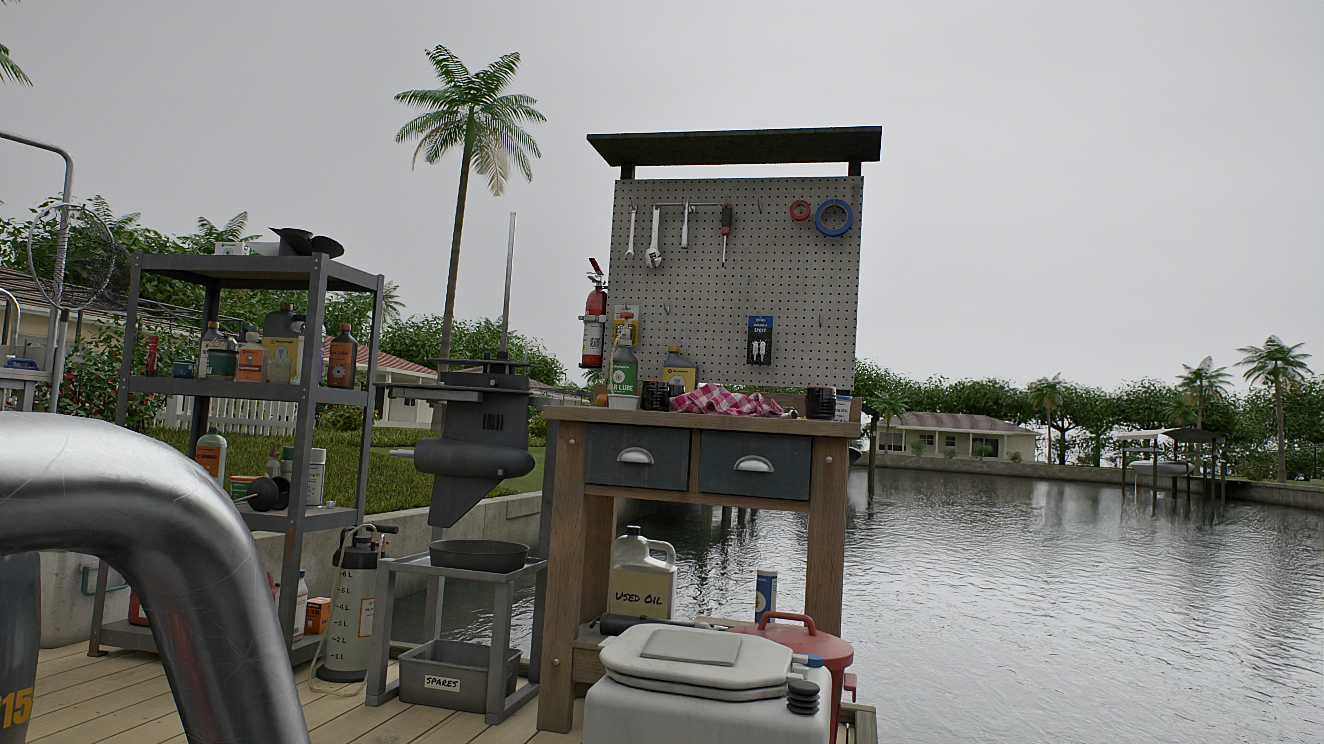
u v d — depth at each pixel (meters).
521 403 2.461
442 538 2.667
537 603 2.570
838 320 2.514
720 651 1.547
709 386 2.242
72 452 0.185
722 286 2.609
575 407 2.240
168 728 2.113
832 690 1.805
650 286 2.665
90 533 0.193
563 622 2.250
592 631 2.356
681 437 2.198
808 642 1.828
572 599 2.249
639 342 2.659
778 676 1.448
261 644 0.243
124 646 2.640
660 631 1.681
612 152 2.670
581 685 2.532
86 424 0.195
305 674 2.602
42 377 3.460
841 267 2.525
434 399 2.596
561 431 2.297
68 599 2.758
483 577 2.279
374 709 2.328
